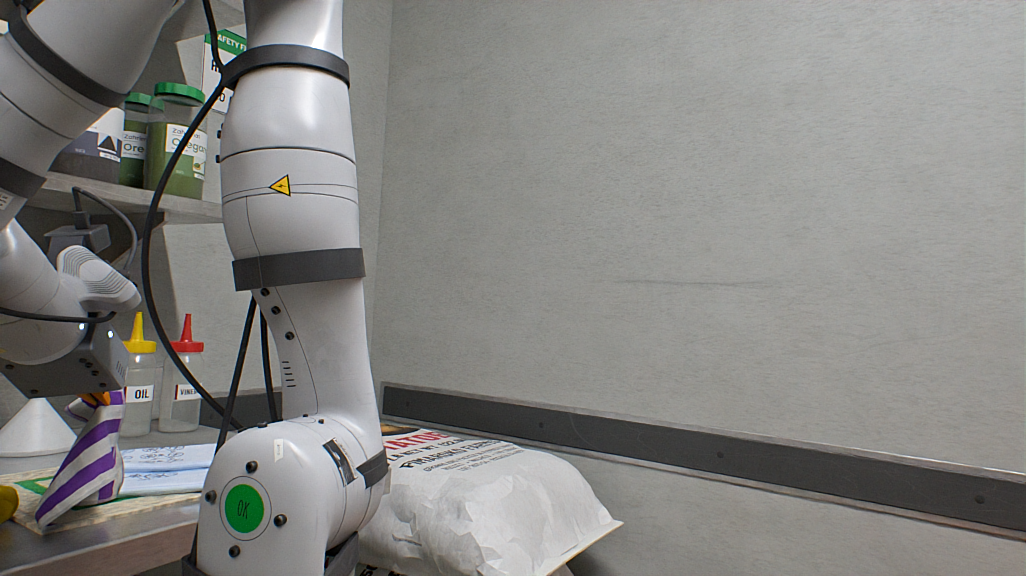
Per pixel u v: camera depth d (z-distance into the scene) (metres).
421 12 1.765
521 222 1.553
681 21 1.379
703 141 1.336
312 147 0.436
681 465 1.307
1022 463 1.041
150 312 0.495
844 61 1.211
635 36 1.432
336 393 0.467
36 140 0.454
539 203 1.530
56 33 0.435
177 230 1.312
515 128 1.580
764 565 1.223
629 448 1.366
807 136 1.234
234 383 0.467
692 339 1.319
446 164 1.685
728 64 1.321
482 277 1.601
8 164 0.449
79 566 0.622
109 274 0.614
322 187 0.437
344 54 1.676
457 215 1.655
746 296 1.270
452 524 1.035
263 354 0.500
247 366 1.454
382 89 1.796
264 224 0.424
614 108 1.446
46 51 0.432
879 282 1.156
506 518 1.049
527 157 1.557
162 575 1.023
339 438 0.436
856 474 1.148
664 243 1.364
